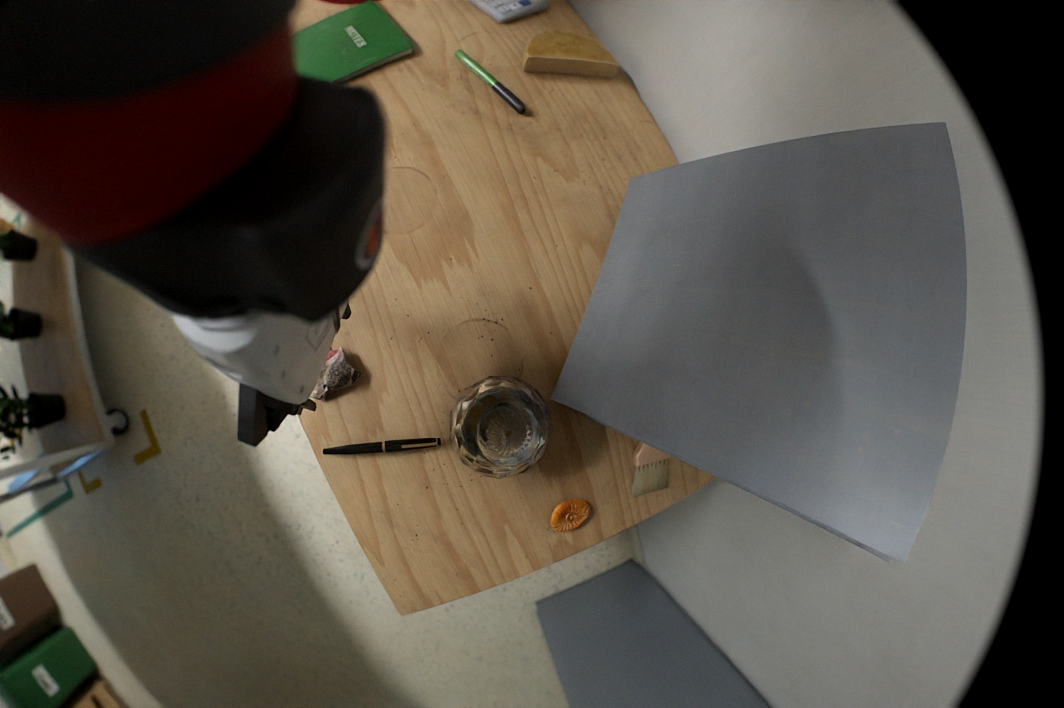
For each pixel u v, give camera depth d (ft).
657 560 3.143
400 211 1.175
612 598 3.380
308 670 4.076
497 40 1.086
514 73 1.107
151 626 4.064
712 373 0.660
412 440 1.219
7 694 1.918
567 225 1.180
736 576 1.747
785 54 0.447
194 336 0.394
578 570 3.895
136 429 3.715
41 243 2.787
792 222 0.510
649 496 1.283
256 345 0.421
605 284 1.066
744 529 1.602
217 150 0.167
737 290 0.635
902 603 0.502
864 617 0.686
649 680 2.163
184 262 0.226
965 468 0.312
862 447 0.334
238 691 4.173
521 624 3.973
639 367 0.861
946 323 0.207
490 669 4.057
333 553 3.861
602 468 1.269
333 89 0.229
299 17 1.054
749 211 0.619
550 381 1.237
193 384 3.659
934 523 0.415
